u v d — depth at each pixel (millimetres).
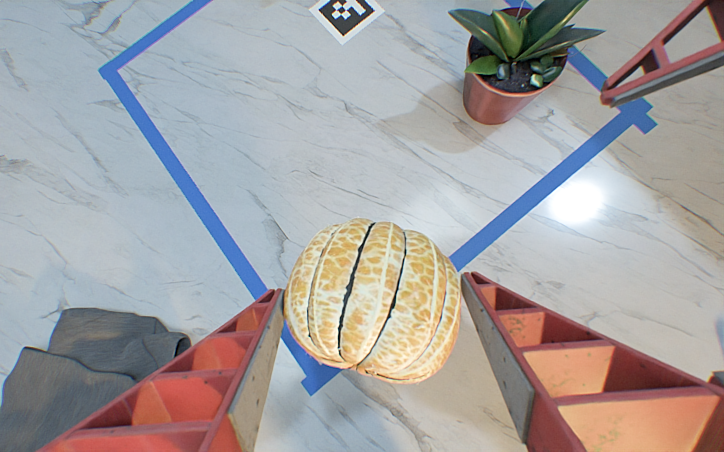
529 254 346
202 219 384
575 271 340
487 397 329
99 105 420
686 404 62
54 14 448
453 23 394
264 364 89
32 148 419
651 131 354
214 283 371
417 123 379
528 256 346
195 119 405
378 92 389
